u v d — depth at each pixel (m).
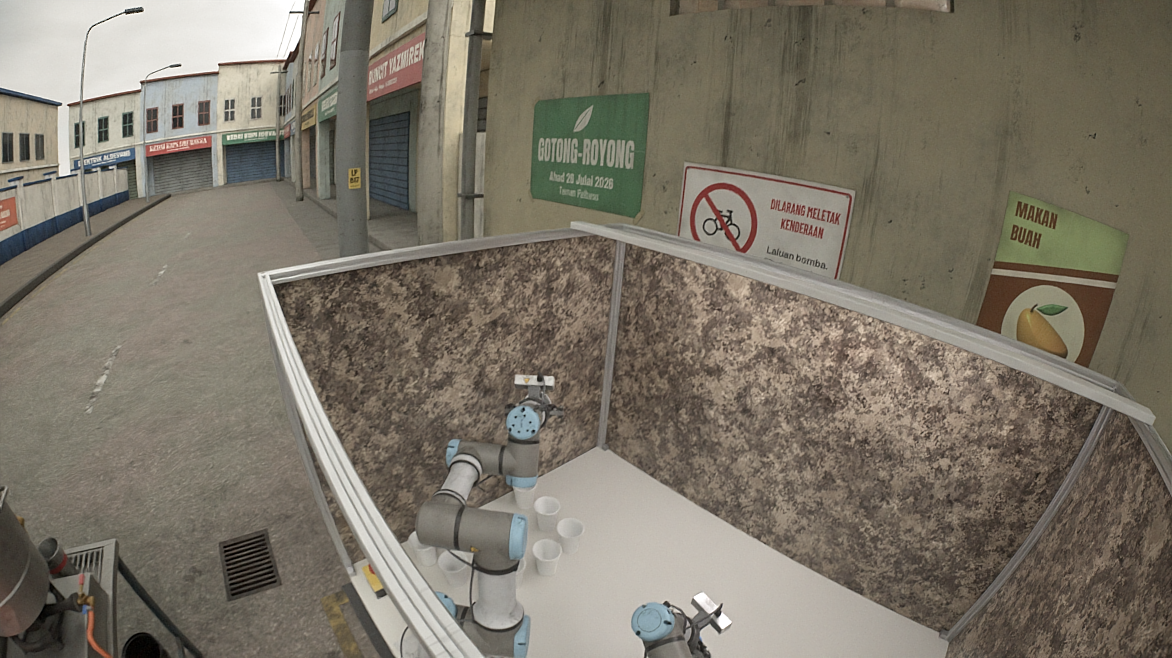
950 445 0.686
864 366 0.815
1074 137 0.462
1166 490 0.179
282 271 0.625
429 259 0.848
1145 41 0.250
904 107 0.737
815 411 0.915
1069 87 0.439
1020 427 0.568
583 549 1.047
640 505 1.217
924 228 0.768
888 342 0.769
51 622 0.288
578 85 1.451
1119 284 0.435
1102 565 0.256
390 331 0.829
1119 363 0.444
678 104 1.176
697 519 1.166
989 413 0.619
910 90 0.715
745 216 1.099
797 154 0.958
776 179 1.012
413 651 0.695
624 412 1.374
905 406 0.756
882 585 0.812
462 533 0.592
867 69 0.774
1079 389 0.369
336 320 0.739
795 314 0.916
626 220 1.417
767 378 0.995
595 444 1.469
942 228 0.737
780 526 1.023
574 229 1.081
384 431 0.877
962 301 0.727
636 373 1.304
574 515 1.164
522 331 1.085
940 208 0.731
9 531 0.249
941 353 0.688
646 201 1.340
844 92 0.830
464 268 0.914
